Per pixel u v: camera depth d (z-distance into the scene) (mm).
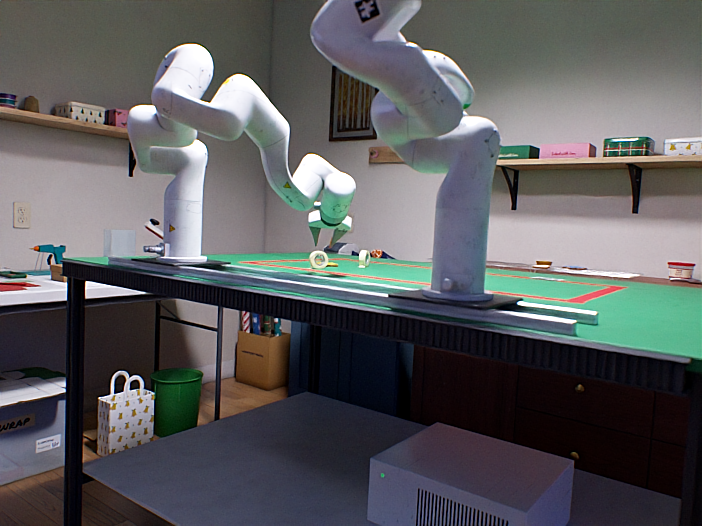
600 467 2078
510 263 2464
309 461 1873
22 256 2565
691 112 2267
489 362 2337
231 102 1145
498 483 1399
